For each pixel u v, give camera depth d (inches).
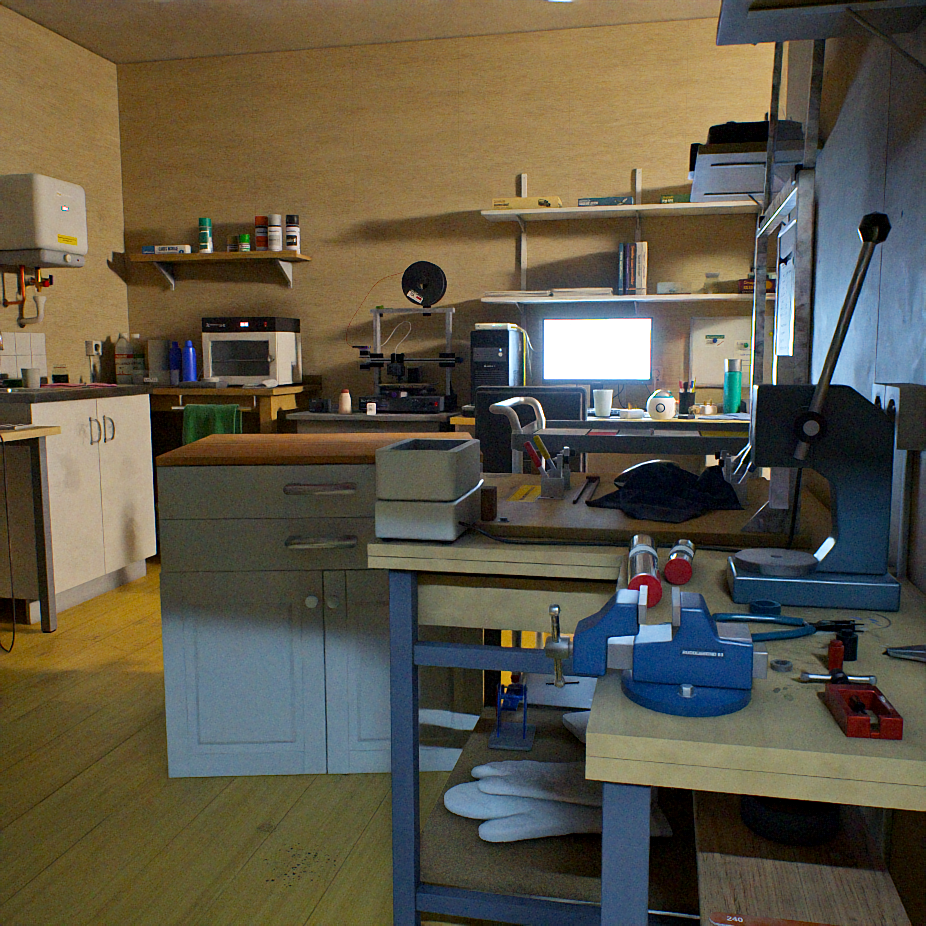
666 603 39.52
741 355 166.16
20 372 159.70
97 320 181.68
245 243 179.19
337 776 87.63
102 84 181.42
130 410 156.91
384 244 178.31
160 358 184.86
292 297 183.68
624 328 163.03
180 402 166.28
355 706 87.49
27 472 133.70
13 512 135.04
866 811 51.28
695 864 56.86
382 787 85.39
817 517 59.75
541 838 59.96
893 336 47.79
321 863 72.72
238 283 185.79
